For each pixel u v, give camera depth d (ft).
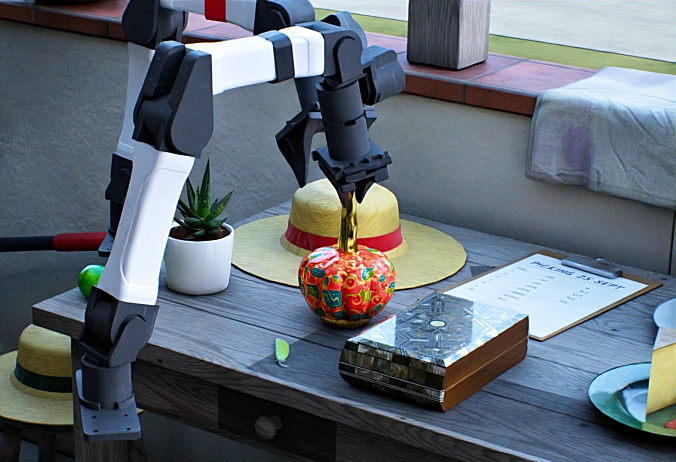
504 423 6.826
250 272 8.421
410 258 8.612
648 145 8.475
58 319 7.850
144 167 6.624
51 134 11.050
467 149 9.223
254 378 7.230
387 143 9.520
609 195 8.791
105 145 10.791
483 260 8.734
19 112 11.172
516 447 6.613
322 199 8.544
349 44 6.972
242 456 10.807
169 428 11.126
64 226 11.203
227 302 8.049
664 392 6.924
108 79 10.628
